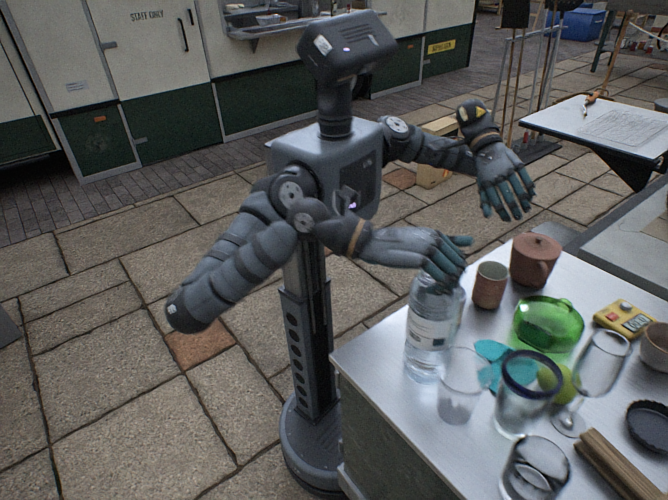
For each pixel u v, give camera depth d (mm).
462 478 680
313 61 723
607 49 5660
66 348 2238
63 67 3260
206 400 1954
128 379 2064
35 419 1910
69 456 1766
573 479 672
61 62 3238
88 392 2014
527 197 747
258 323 2329
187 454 1754
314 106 4835
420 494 820
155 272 2720
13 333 2263
